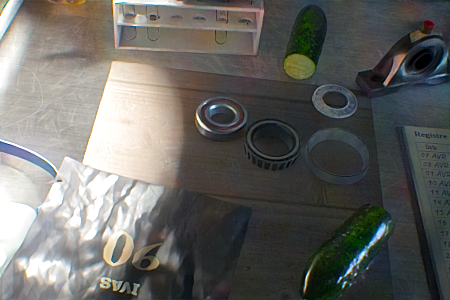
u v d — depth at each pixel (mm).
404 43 769
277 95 785
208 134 720
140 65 799
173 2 774
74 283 585
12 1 808
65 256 597
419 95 812
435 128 759
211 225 632
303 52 784
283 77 813
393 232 631
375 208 627
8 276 563
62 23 846
